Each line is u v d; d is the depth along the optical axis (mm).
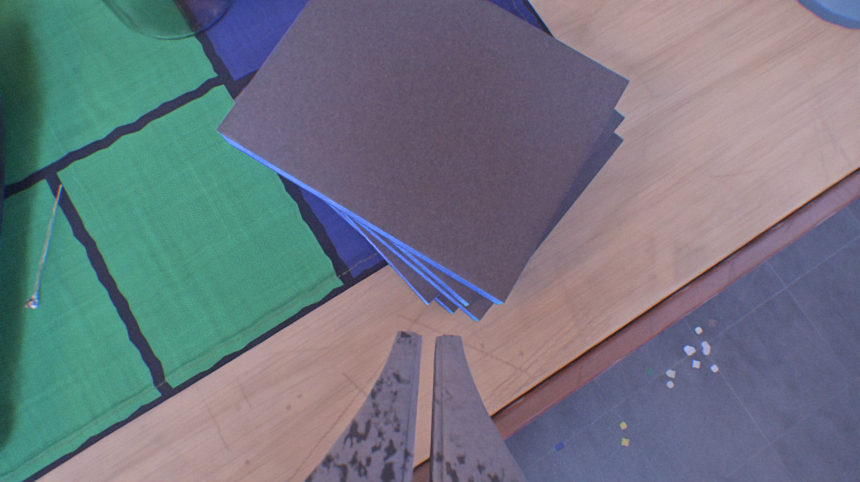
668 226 273
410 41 210
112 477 239
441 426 83
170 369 247
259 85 204
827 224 1190
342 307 258
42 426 240
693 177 278
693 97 287
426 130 204
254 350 252
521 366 257
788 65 293
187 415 245
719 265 271
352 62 207
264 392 249
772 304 1151
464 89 207
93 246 255
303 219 262
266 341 253
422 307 259
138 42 274
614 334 264
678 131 283
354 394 251
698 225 274
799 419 1110
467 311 221
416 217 197
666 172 278
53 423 241
